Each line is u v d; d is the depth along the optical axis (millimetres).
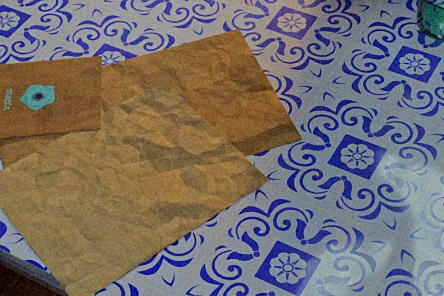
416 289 993
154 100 1201
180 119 1176
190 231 1058
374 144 1137
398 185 1091
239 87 1213
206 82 1222
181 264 1027
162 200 1089
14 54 1277
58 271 1026
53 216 1078
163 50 1268
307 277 1009
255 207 1077
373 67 1230
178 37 1287
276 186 1098
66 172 1123
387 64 1233
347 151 1131
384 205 1072
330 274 1010
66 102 1205
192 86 1217
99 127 1169
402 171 1105
